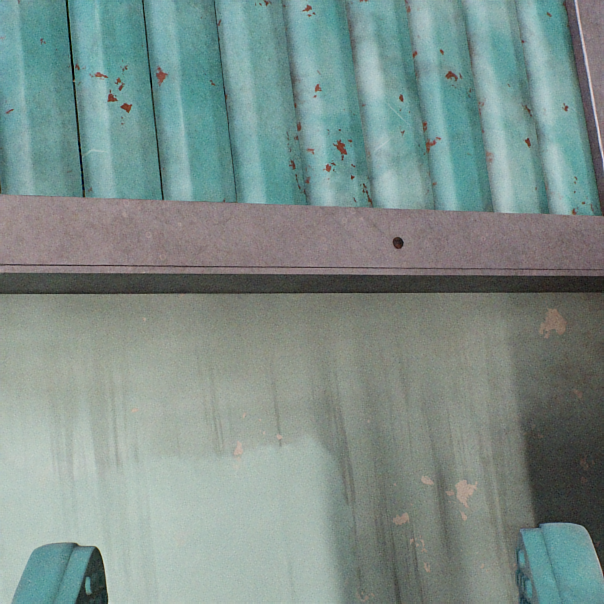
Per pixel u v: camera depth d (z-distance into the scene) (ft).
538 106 4.577
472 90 4.429
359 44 4.250
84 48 3.748
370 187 4.167
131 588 3.601
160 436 3.749
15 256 3.403
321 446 4.001
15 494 3.505
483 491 4.257
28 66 3.626
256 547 3.814
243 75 3.981
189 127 3.832
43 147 3.590
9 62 3.616
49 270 3.440
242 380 3.921
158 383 3.785
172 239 3.639
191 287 3.815
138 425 3.724
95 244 3.522
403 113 4.237
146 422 3.738
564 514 4.397
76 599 0.652
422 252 4.055
